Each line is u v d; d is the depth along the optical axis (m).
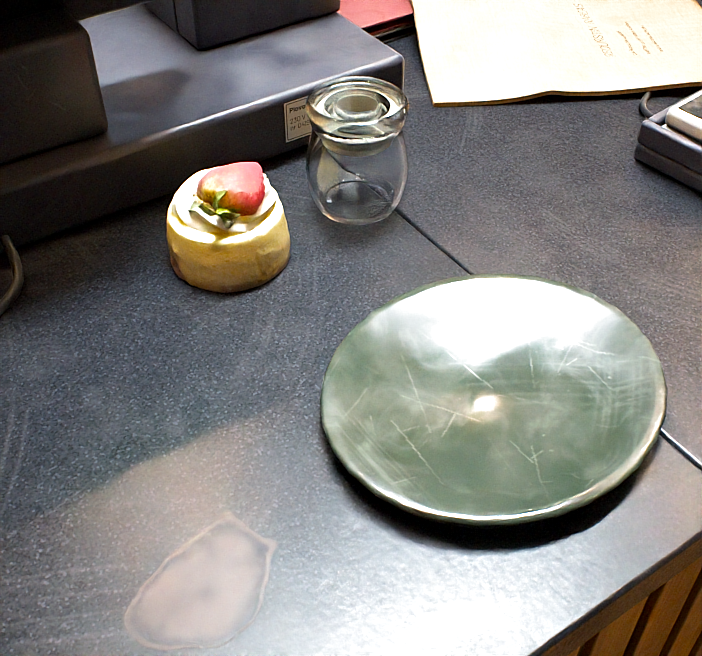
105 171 0.592
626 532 0.442
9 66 0.536
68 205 0.591
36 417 0.491
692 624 0.667
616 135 0.704
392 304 0.536
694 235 0.613
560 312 0.542
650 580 0.433
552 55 0.776
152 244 0.601
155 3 0.721
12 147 0.567
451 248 0.601
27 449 0.475
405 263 0.589
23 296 0.562
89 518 0.445
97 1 0.588
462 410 0.491
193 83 0.652
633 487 0.461
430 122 0.715
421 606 0.412
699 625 0.684
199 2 0.661
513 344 0.528
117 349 0.529
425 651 0.396
